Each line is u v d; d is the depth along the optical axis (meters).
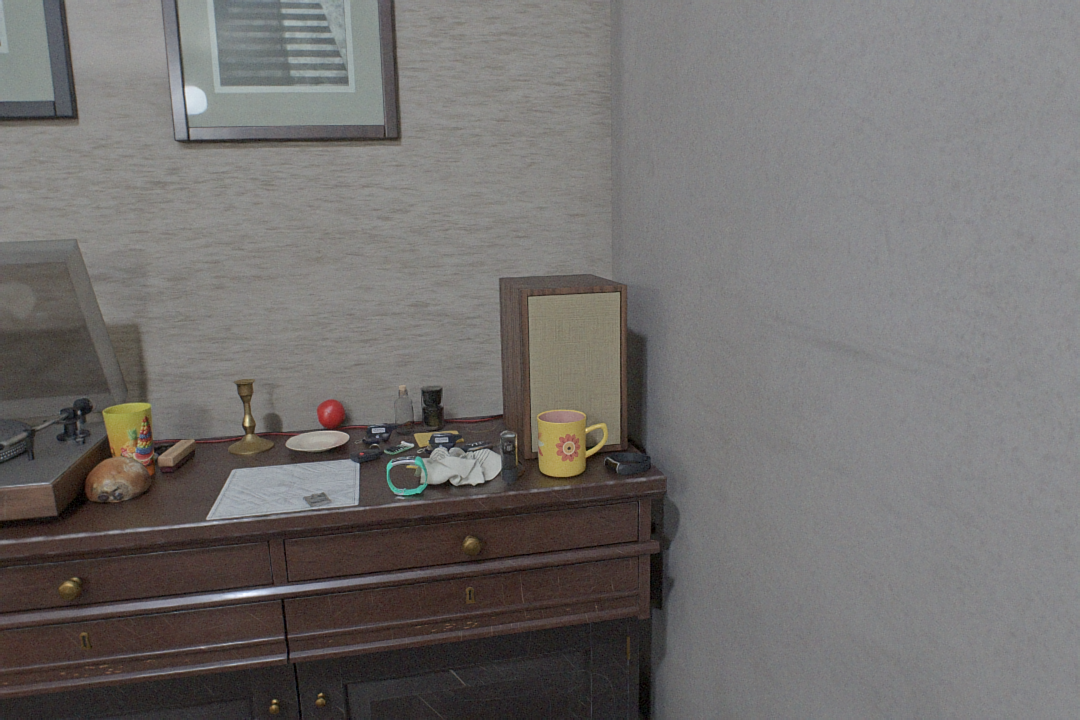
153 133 1.485
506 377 1.559
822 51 0.893
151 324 1.554
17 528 1.147
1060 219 0.595
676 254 1.372
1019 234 0.635
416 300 1.663
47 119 1.439
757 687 1.166
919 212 0.754
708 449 1.292
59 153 1.455
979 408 0.693
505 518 1.303
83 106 1.448
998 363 0.668
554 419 1.376
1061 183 0.591
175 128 1.471
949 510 0.739
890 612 0.838
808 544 0.999
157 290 1.544
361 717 1.382
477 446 1.469
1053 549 0.621
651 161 1.461
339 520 1.208
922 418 0.770
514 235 1.682
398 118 1.581
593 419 1.426
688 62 1.264
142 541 1.147
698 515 1.352
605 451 1.444
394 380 1.687
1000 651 0.683
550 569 1.340
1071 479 0.600
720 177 1.180
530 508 1.293
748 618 1.183
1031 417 0.636
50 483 1.139
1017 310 0.643
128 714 1.289
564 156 1.672
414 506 1.231
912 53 0.745
